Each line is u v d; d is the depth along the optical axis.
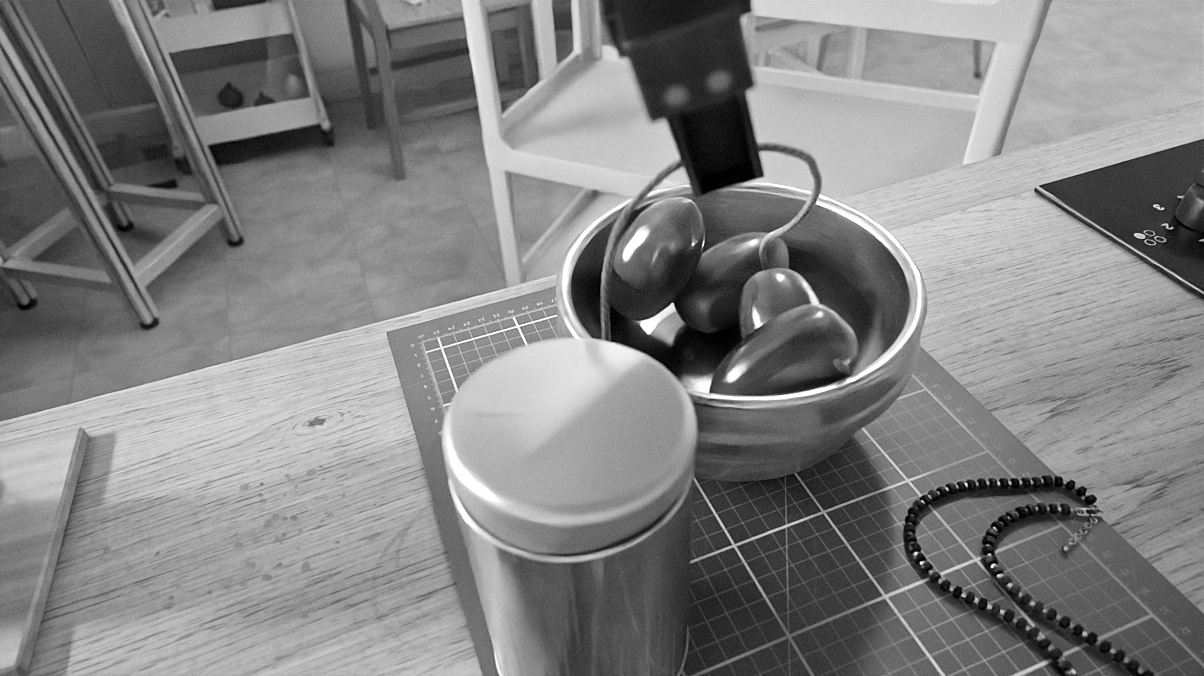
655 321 0.463
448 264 2.123
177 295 2.067
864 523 0.400
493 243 2.187
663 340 0.451
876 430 0.444
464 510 0.264
